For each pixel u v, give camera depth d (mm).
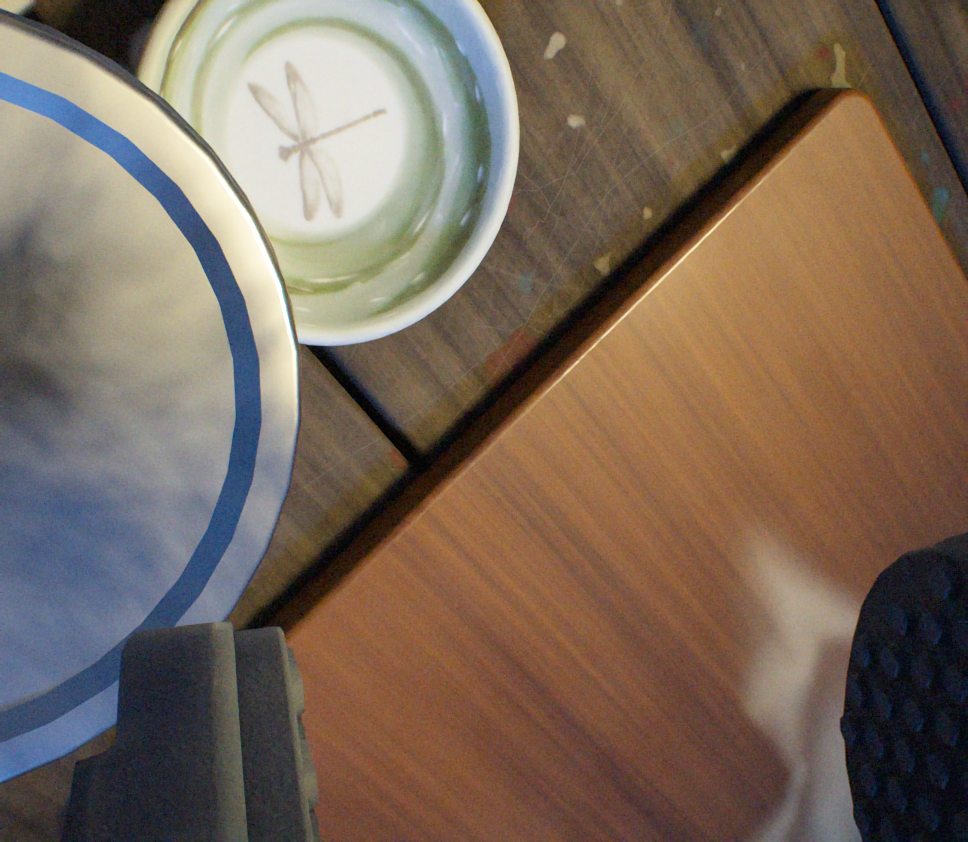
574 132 339
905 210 388
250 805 66
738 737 402
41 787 305
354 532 332
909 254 393
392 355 327
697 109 358
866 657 104
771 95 370
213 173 169
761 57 365
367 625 324
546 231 342
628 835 387
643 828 390
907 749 99
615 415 349
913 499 419
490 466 332
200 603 182
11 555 170
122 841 63
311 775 70
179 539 182
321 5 287
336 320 294
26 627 173
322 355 330
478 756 352
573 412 342
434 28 297
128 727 72
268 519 185
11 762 173
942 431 419
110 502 175
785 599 397
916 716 97
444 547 331
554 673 359
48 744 175
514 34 324
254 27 281
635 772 383
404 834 345
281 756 69
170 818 64
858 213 378
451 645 339
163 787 66
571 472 346
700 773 397
